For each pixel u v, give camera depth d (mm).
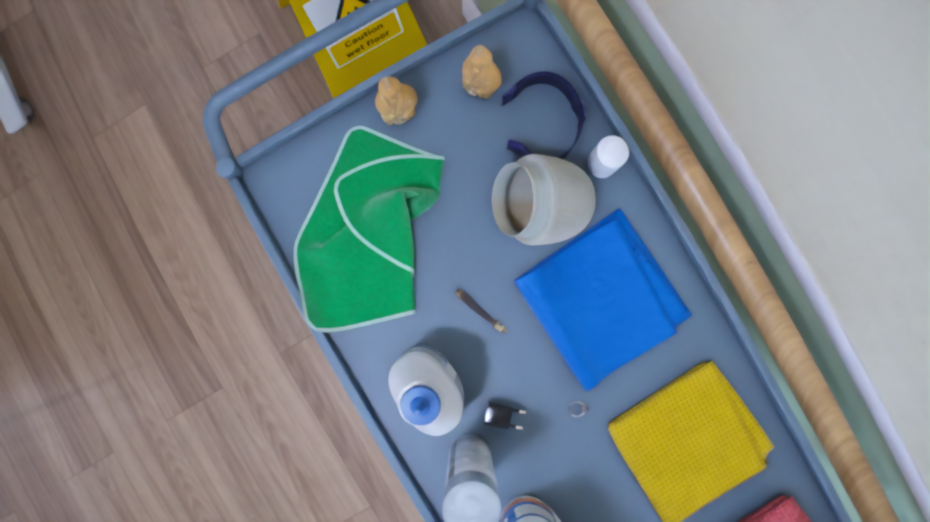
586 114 862
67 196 1769
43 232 1761
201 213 1770
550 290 827
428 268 846
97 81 1793
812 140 696
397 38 1632
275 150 855
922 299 651
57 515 1705
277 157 854
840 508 810
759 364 822
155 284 1755
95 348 1740
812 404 841
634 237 848
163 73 1796
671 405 825
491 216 852
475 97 862
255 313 1753
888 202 627
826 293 842
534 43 868
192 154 1781
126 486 1715
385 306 840
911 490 868
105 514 1708
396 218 818
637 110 868
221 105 831
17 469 1712
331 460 1728
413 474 828
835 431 835
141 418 1729
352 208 846
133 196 1771
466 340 840
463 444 775
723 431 824
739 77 765
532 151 858
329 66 1591
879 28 516
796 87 672
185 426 1729
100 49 1800
